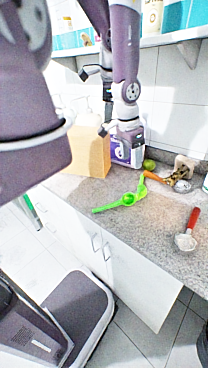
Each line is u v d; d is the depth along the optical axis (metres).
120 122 0.469
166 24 0.633
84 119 0.954
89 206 0.698
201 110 0.692
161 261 0.490
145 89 0.802
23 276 1.391
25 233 1.743
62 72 1.113
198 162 0.788
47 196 0.993
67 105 1.255
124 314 1.133
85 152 0.788
